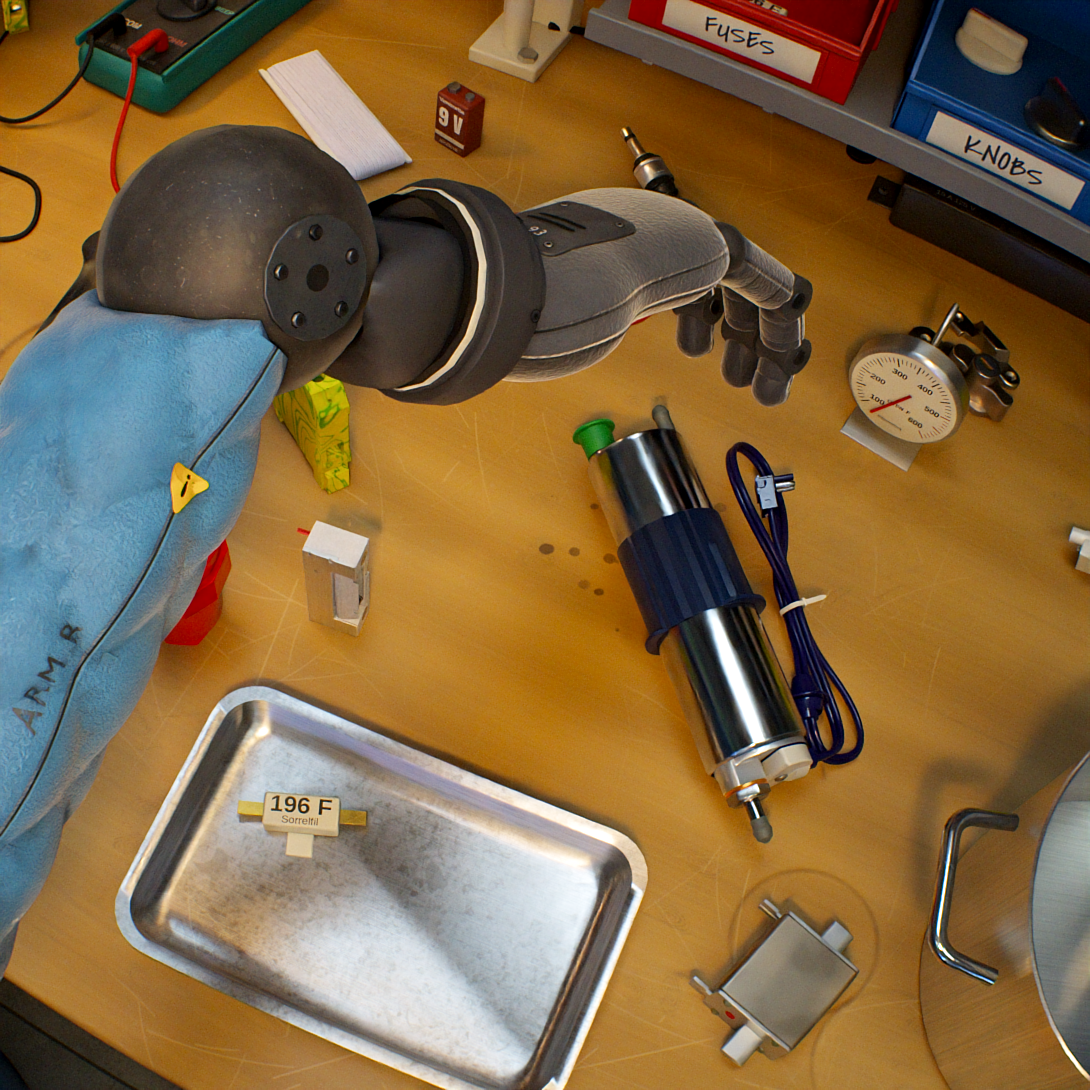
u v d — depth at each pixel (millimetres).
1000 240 778
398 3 873
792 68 643
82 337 288
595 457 641
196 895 556
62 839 564
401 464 682
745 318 494
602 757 616
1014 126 604
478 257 348
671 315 752
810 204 813
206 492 298
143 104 785
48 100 795
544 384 717
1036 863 480
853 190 826
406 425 694
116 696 294
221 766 584
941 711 647
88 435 279
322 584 594
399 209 372
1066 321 794
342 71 829
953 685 655
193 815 570
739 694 582
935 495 712
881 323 770
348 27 854
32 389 287
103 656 289
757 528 649
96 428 279
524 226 369
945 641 667
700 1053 550
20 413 286
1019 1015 470
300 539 654
